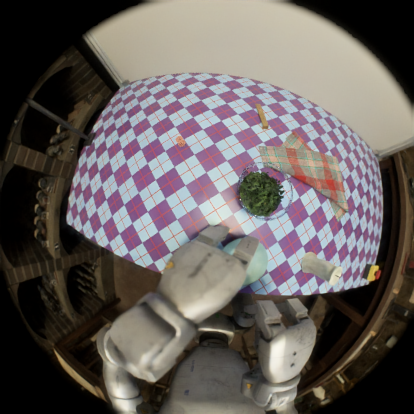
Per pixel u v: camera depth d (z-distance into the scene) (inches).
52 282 11.29
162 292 3.68
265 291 11.15
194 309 3.34
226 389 3.25
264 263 10.65
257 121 11.80
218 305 3.64
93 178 11.76
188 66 10.92
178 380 3.82
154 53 7.38
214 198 11.52
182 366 5.52
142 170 11.69
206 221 11.45
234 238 11.38
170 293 3.64
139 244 11.42
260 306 5.30
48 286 11.11
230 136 11.74
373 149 11.34
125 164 11.75
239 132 11.75
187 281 4.09
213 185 11.56
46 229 13.95
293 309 5.16
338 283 10.99
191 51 8.00
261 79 11.69
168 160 11.69
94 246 32.28
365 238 11.14
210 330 11.50
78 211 11.64
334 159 11.55
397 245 8.38
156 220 11.49
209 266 4.75
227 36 5.26
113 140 11.92
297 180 11.52
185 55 8.69
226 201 11.50
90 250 28.59
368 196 11.37
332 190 10.94
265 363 2.74
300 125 11.78
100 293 32.62
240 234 11.39
